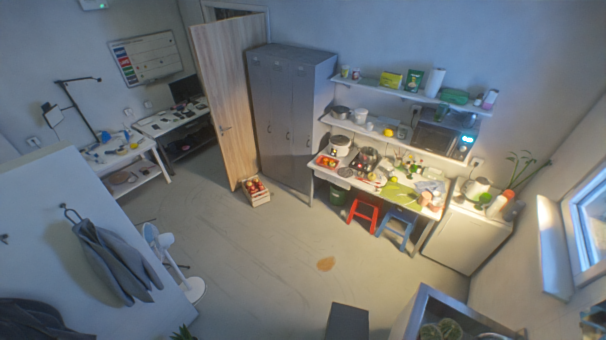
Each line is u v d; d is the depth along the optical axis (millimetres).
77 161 1069
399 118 2593
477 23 1848
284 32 2799
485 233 2174
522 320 1466
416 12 2019
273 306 2380
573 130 1865
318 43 2642
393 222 3143
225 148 3101
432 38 2054
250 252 2825
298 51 2650
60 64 2744
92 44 2905
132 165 3698
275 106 2880
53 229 1090
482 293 2153
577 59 1666
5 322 940
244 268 2678
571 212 1479
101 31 2928
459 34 1942
